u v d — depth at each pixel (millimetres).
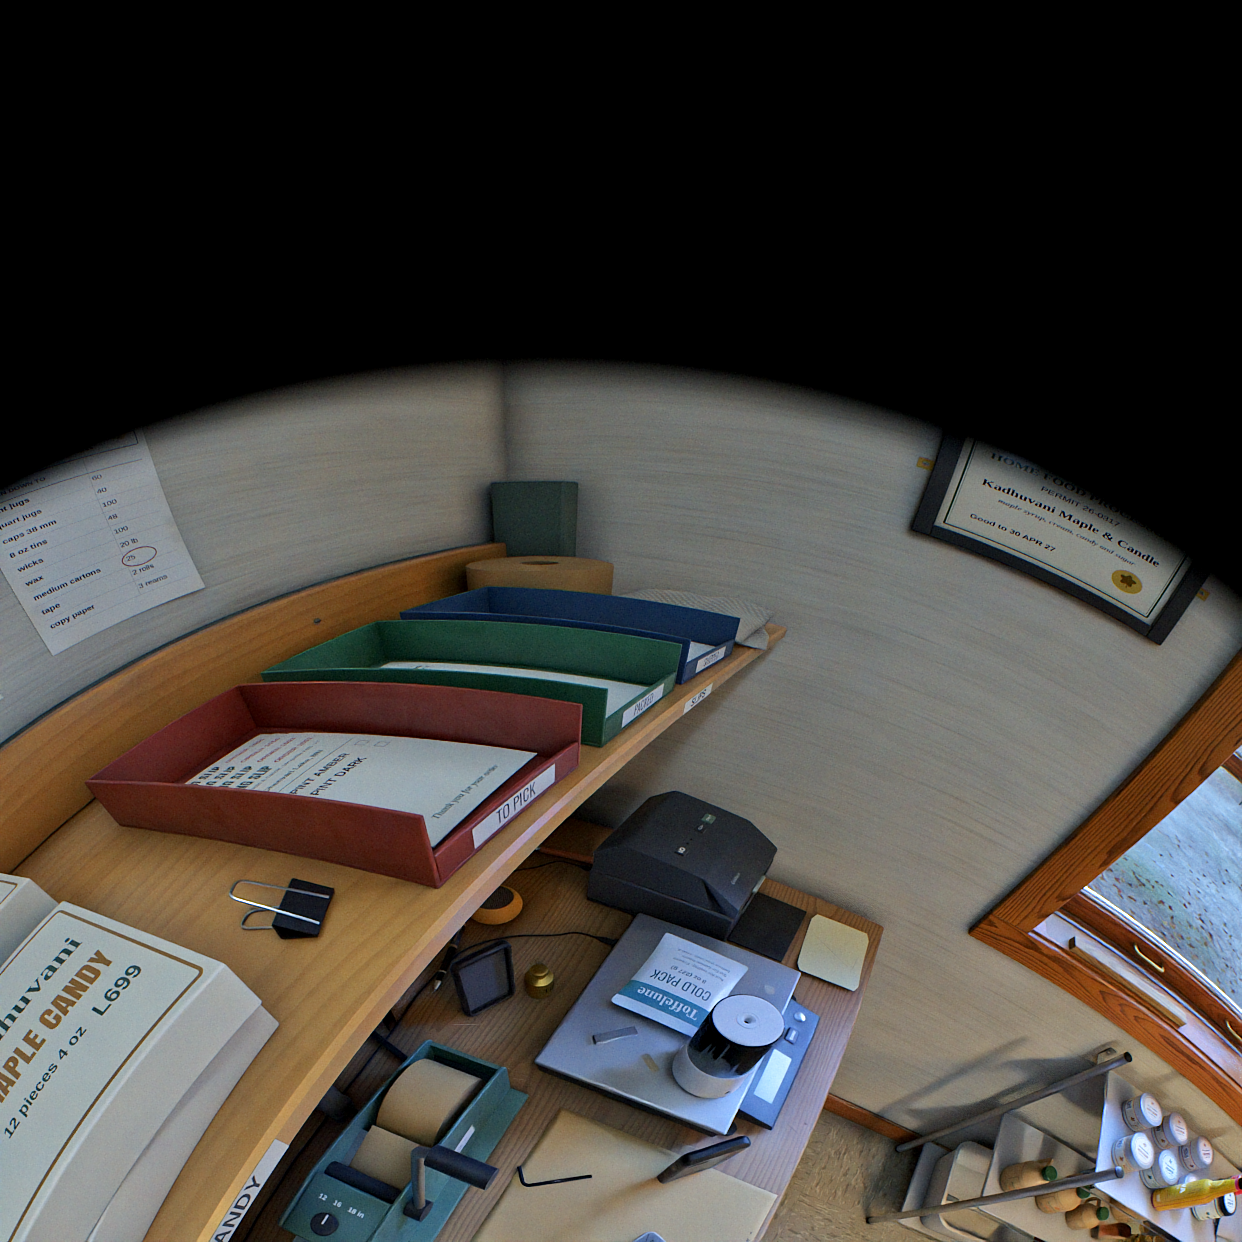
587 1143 731
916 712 435
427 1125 610
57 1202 137
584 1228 701
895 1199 1603
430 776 247
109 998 149
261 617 239
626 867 723
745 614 338
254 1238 697
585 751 263
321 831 210
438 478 183
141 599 164
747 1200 709
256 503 127
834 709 493
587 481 213
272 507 140
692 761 697
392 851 210
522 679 222
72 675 185
